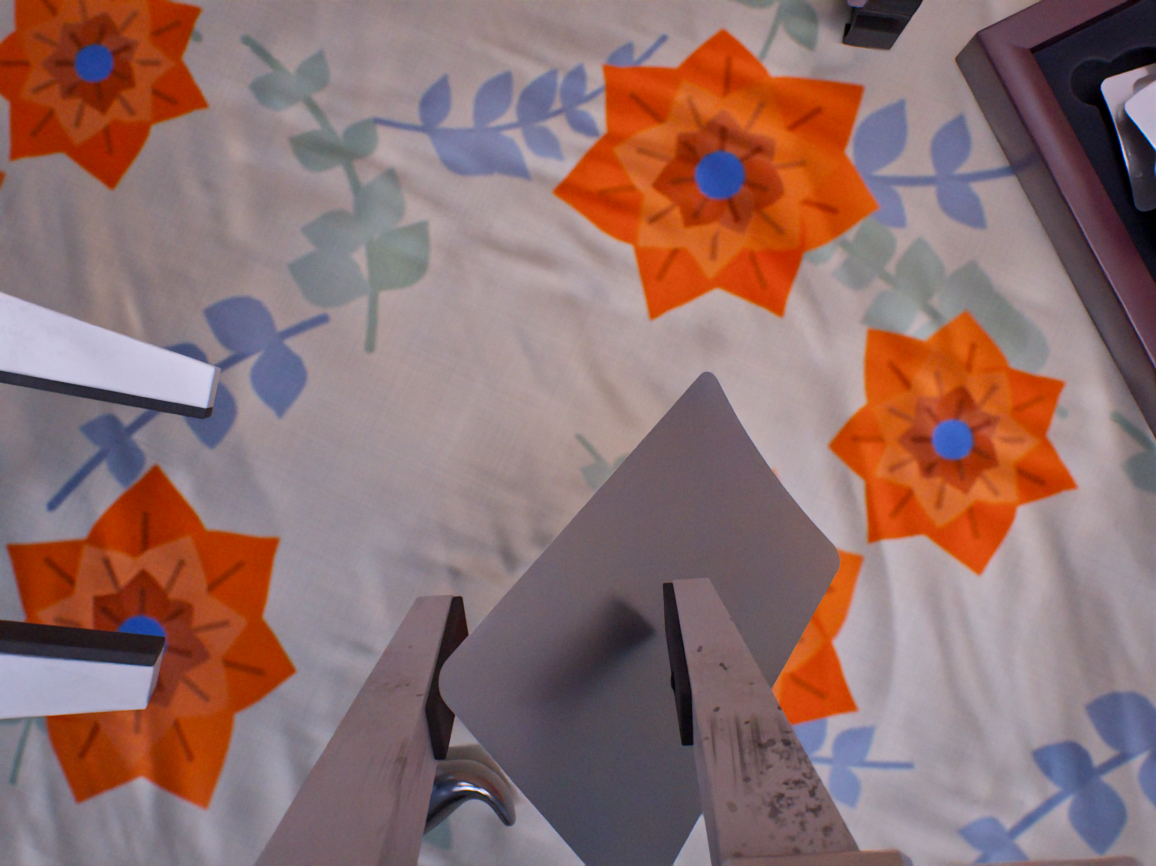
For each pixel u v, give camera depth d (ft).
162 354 0.455
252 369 1.282
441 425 1.271
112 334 0.447
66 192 1.302
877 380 1.260
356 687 1.255
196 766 1.254
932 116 1.278
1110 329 1.227
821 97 1.284
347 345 1.281
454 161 1.291
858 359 1.262
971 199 1.271
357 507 1.268
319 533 1.267
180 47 1.310
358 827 0.372
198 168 1.300
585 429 1.266
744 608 0.613
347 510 1.268
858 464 1.255
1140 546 1.240
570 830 0.486
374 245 1.288
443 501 1.266
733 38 1.291
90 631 0.481
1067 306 1.260
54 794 1.257
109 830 1.252
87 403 1.285
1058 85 1.230
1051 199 1.218
